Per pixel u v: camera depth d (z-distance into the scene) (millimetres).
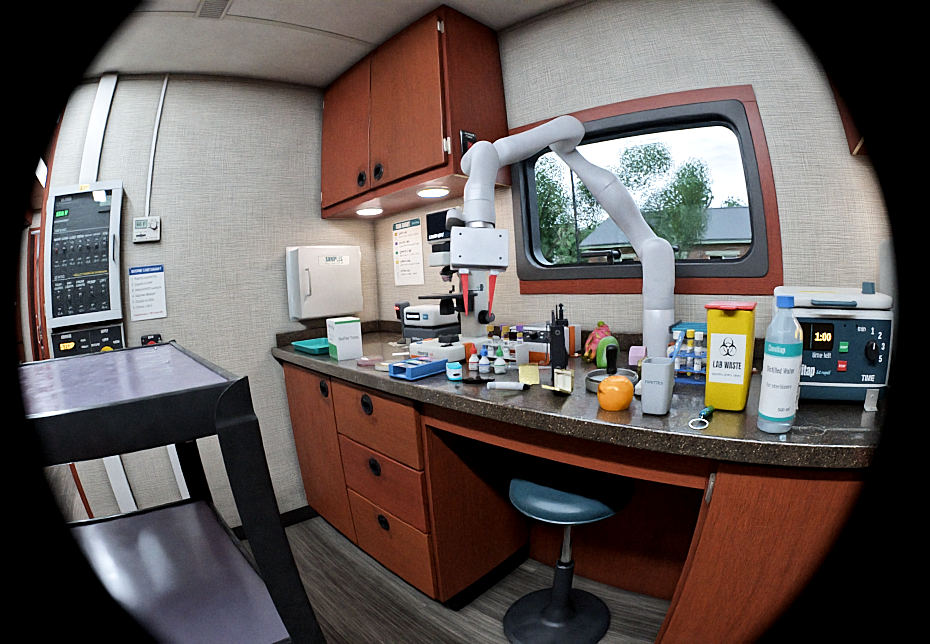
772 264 851
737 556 478
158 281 1306
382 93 1430
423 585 1148
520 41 1337
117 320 1170
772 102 749
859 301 416
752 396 629
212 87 1376
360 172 1561
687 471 583
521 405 778
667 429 567
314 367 1379
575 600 1123
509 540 1365
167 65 1123
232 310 1569
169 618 349
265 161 1635
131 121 1111
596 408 716
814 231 738
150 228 1244
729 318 575
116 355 583
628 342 1197
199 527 646
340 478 1435
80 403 264
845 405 446
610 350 824
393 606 1201
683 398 698
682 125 1016
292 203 1756
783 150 765
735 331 568
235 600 452
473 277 1327
